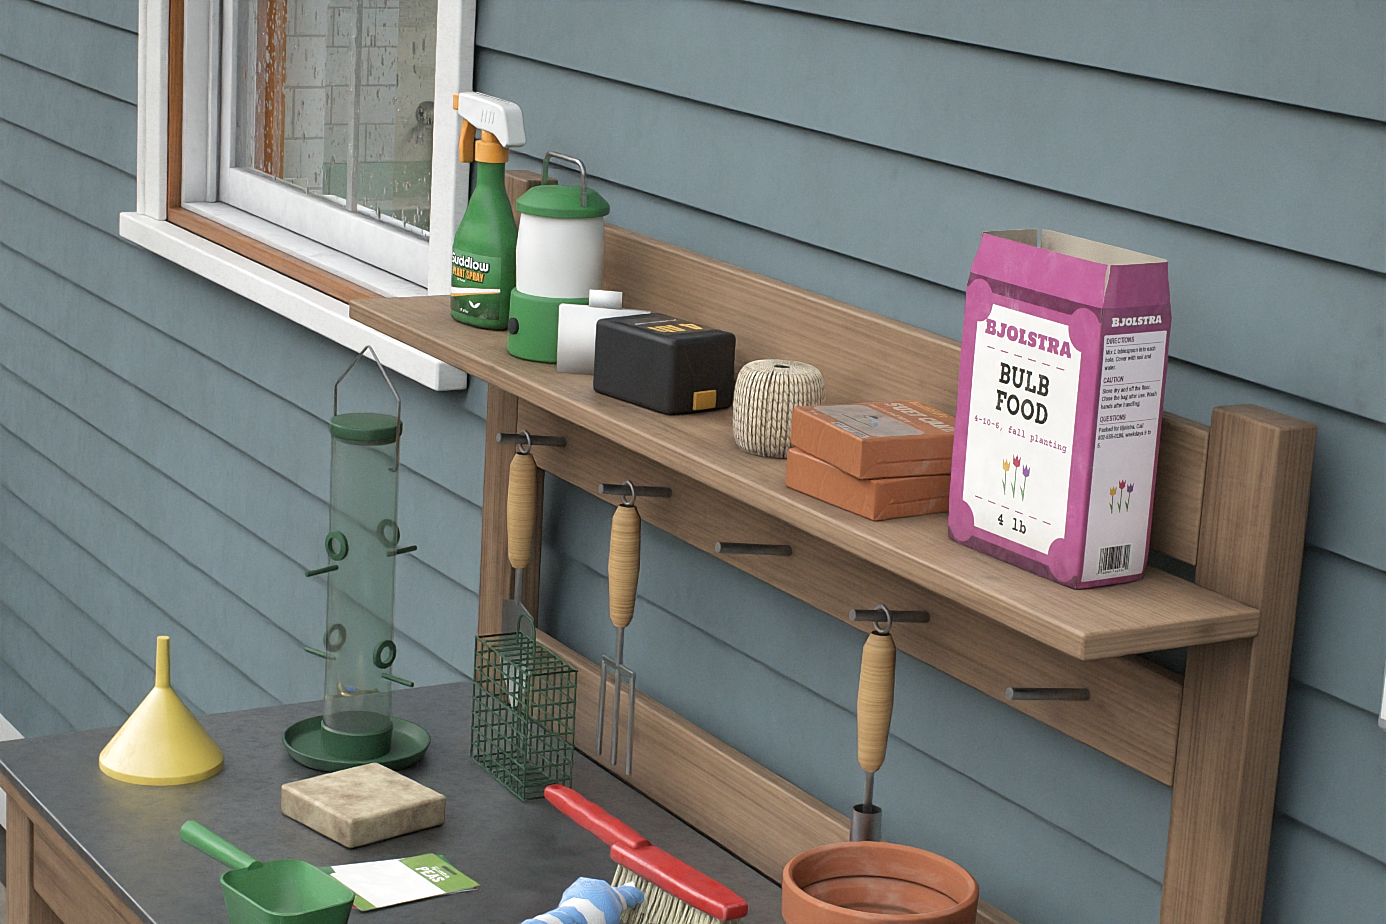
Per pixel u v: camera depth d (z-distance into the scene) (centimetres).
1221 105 206.6
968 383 206.1
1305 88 197.9
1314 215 198.3
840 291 251.0
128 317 411.6
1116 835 222.5
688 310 260.6
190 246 374.8
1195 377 211.4
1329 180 197.2
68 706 447.3
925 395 229.3
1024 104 226.2
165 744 270.8
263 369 367.0
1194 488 201.7
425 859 255.0
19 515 463.2
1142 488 199.6
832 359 240.6
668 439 235.7
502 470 295.8
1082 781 226.1
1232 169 205.5
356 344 330.8
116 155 408.7
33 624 459.2
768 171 259.4
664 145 275.1
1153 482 200.1
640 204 280.7
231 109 387.6
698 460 229.9
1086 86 219.7
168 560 404.4
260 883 240.1
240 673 384.0
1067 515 198.3
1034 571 201.9
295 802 262.1
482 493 314.5
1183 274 211.2
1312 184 198.6
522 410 290.8
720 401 247.3
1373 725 198.0
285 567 367.1
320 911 231.7
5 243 456.5
